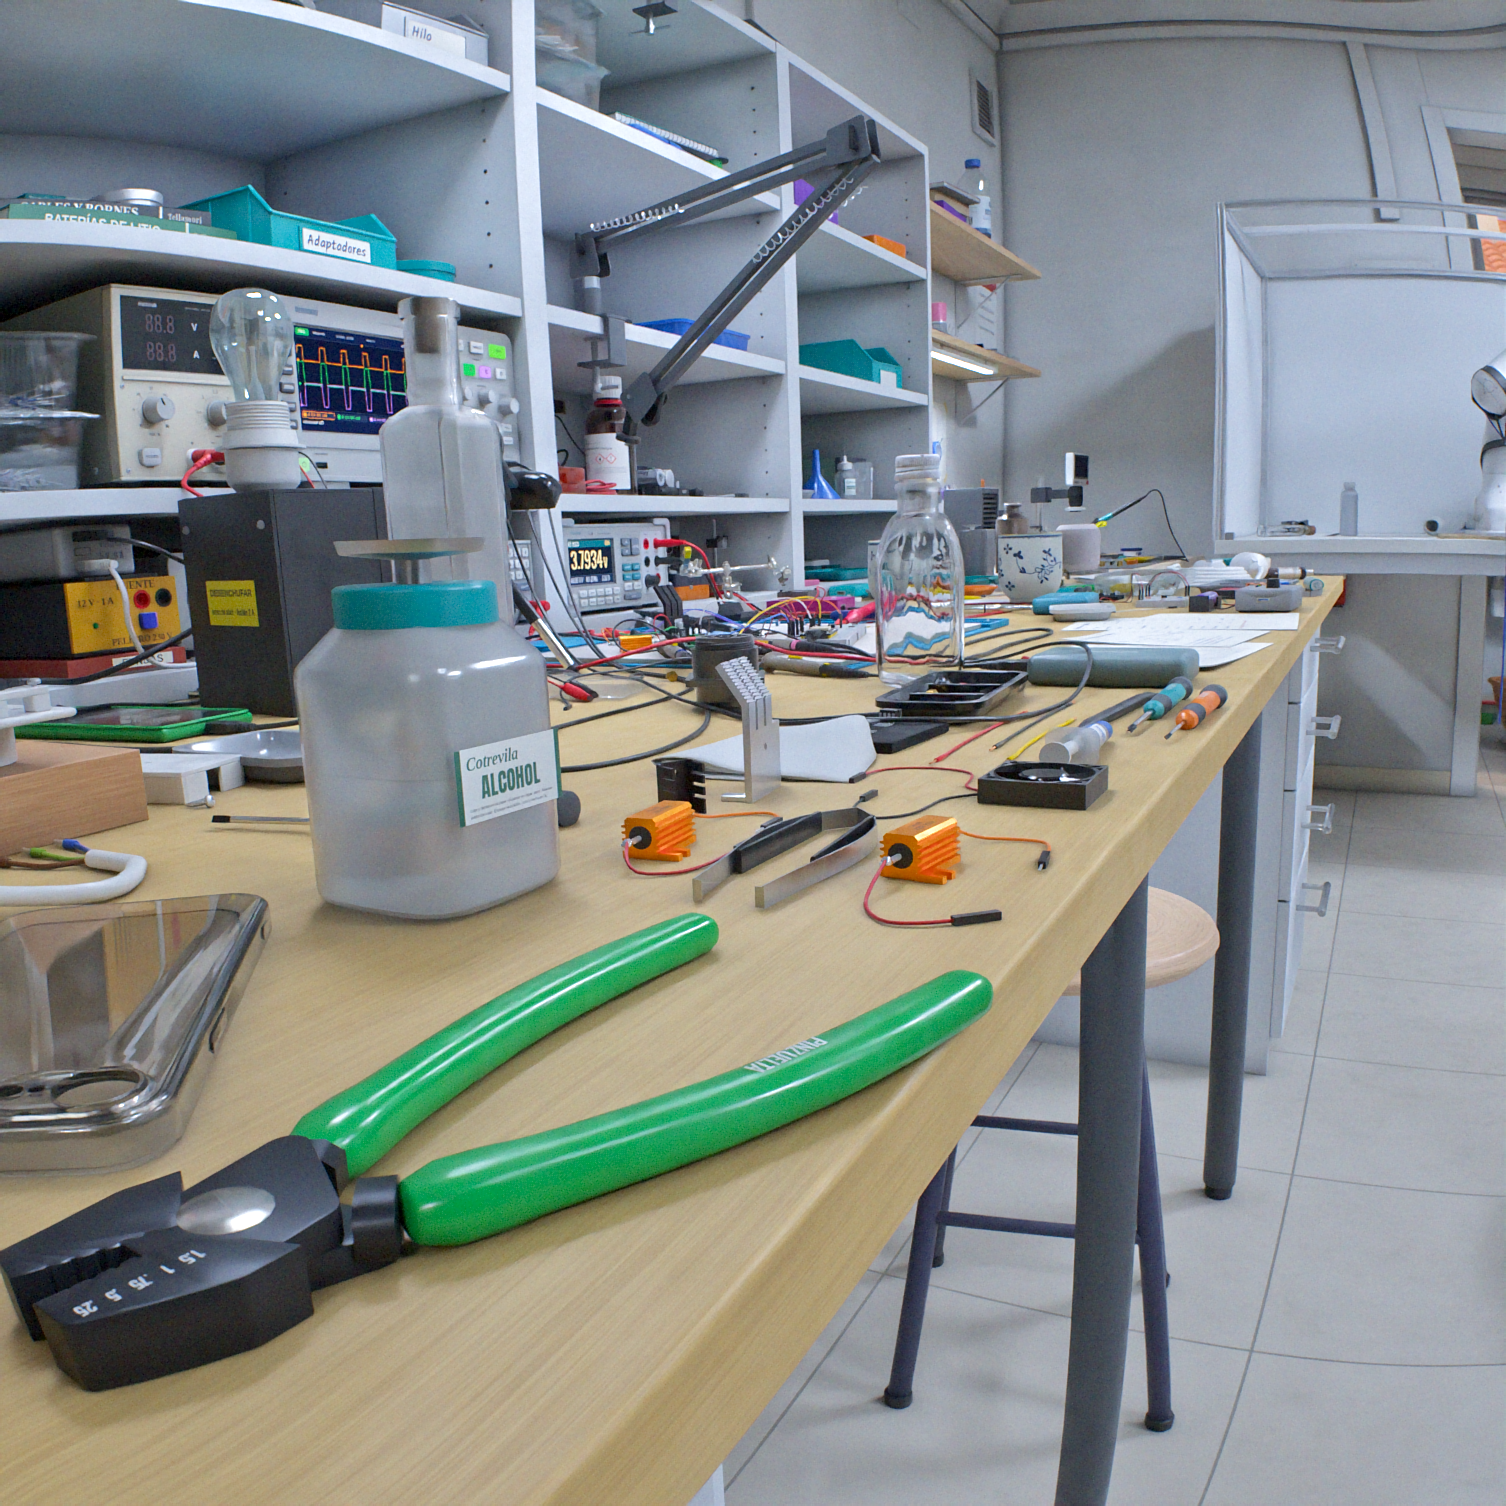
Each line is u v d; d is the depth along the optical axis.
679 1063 0.247
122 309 0.866
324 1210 0.175
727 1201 0.196
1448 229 2.674
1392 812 3.418
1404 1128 1.645
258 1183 0.183
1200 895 1.835
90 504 0.823
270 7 0.890
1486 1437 0.961
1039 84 3.714
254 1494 0.129
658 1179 0.203
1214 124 3.505
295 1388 0.152
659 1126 0.201
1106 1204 0.800
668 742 0.635
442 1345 0.162
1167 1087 1.820
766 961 0.304
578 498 1.321
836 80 2.713
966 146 3.517
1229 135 3.494
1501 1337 1.125
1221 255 2.635
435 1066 0.227
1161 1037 1.904
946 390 3.471
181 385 0.919
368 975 0.305
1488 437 2.564
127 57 0.903
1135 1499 1.006
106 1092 0.241
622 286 1.831
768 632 1.119
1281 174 3.453
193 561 0.820
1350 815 3.405
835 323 2.310
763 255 1.190
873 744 0.581
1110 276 3.749
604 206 1.641
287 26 0.926
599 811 0.479
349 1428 0.144
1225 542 2.751
